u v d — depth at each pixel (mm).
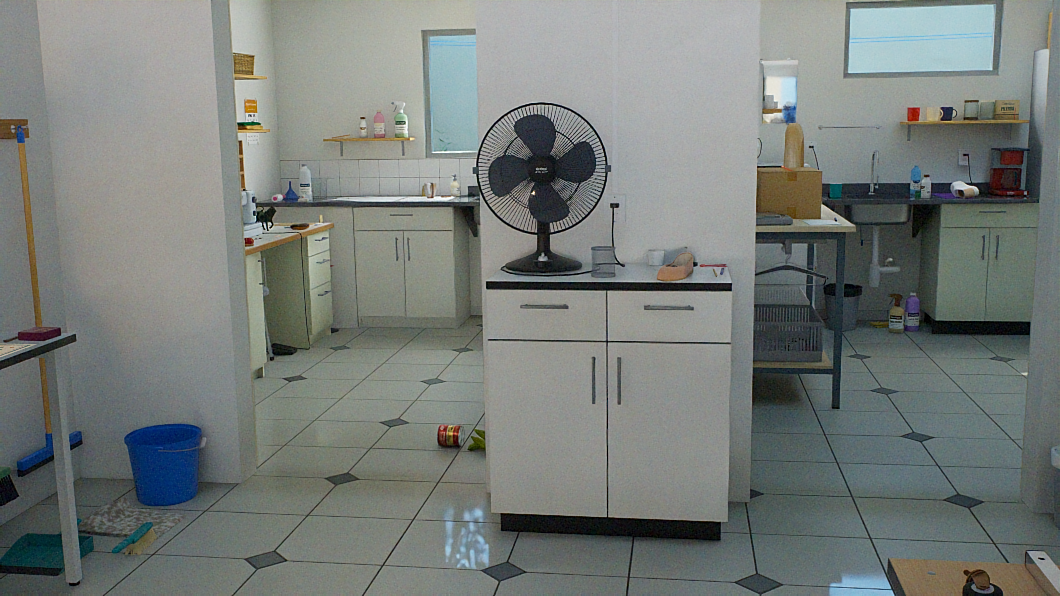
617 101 3760
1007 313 6710
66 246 4182
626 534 3646
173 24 3962
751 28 3661
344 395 5582
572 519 3666
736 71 3693
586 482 3564
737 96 3707
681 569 3378
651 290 3431
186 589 3293
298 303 6712
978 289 6710
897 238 7232
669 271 3435
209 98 3991
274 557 3523
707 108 3729
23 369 3966
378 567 3430
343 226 7253
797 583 3264
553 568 3401
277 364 6311
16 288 3920
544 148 3618
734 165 3749
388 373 6043
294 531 3743
